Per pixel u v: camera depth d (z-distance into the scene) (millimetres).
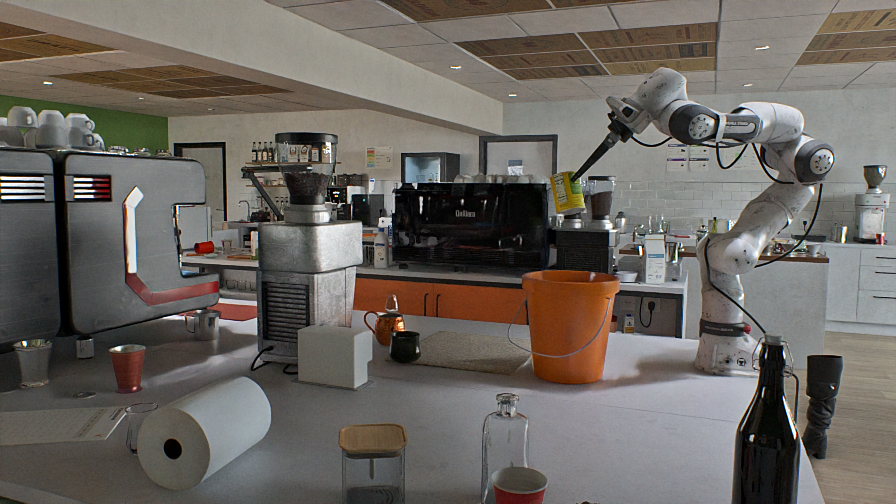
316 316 1838
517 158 8466
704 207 7581
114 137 9507
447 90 6610
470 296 3911
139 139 9927
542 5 3949
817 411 3438
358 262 2038
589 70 6086
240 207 10044
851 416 4140
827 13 4043
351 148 9239
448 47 5103
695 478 1169
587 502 1014
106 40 3091
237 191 10040
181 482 1102
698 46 5024
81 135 1994
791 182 1788
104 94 7872
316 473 1177
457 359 1958
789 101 7165
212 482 1137
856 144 6964
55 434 1341
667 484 1145
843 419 4085
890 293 6410
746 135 1671
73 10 2723
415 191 4054
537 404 1567
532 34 4649
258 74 4001
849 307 6552
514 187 3834
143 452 1116
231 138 9998
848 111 6966
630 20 4235
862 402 4418
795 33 4530
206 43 3448
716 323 1851
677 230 7694
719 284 1865
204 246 4834
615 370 1869
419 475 1173
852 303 6539
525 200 3799
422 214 4050
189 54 3409
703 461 1243
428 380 1756
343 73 4740
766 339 904
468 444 1318
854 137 6966
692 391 1678
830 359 3412
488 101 7833
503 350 2073
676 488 1130
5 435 1332
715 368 1850
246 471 1182
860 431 3881
